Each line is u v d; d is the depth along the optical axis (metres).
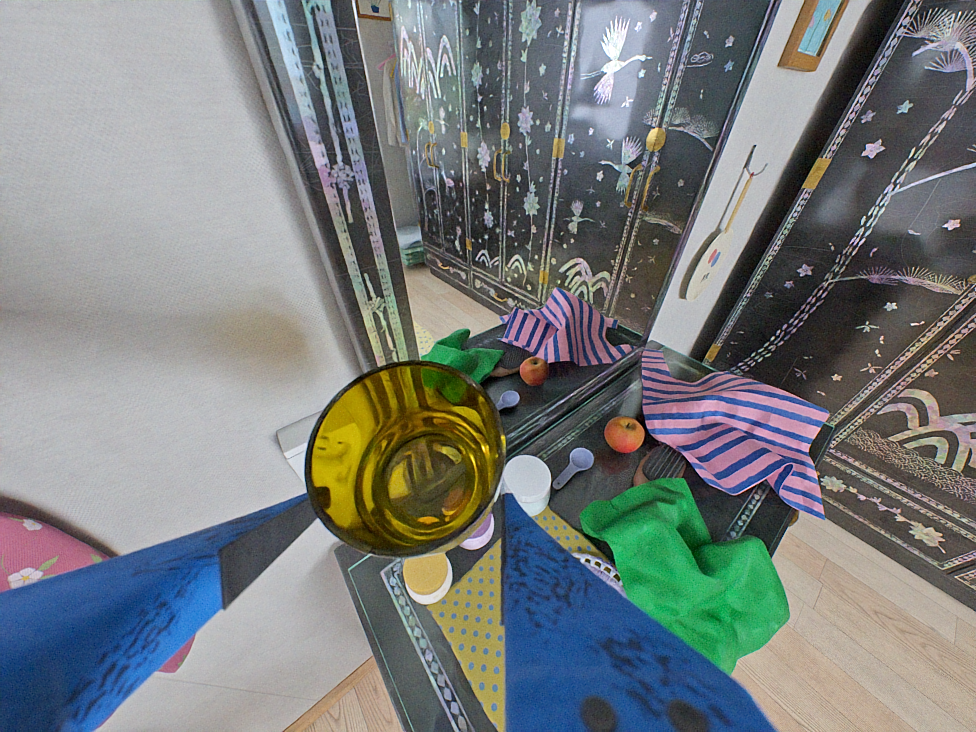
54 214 0.173
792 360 1.040
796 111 0.735
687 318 1.055
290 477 0.371
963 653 0.881
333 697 0.830
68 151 0.165
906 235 0.754
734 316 1.122
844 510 1.095
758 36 0.406
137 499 0.277
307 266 0.267
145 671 0.065
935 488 0.891
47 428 0.216
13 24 0.138
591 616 0.058
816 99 0.774
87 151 0.169
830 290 0.900
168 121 0.181
